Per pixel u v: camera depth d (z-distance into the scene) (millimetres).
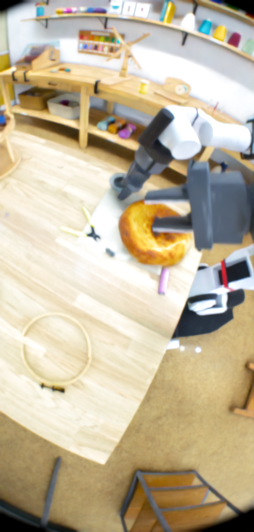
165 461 896
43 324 405
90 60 1424
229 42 735
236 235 208
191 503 570
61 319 417
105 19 936
